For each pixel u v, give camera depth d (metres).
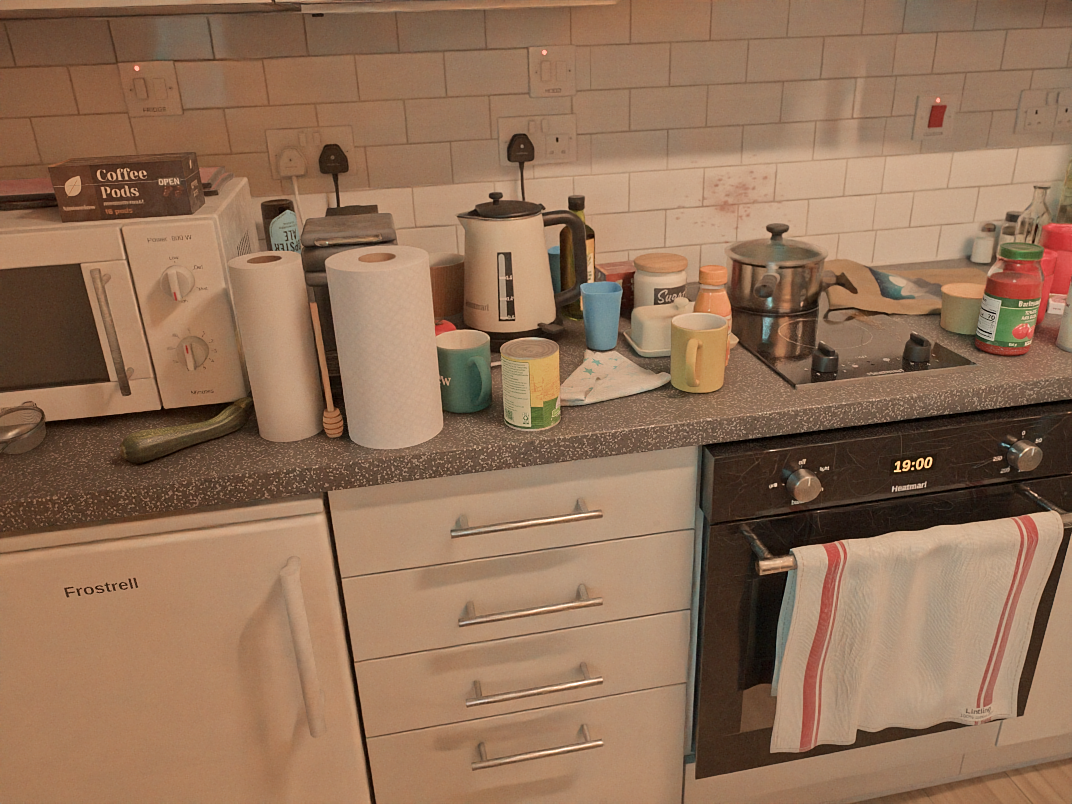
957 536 1.146
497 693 1.228
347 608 1.119
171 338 1.105
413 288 0.980
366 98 1.425
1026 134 1.697
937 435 1.149
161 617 1.050
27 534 0.979
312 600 1.084
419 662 1.178
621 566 1.182
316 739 1.175
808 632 1.157
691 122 1.551
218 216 1.095
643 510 1.152
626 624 1.225
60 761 1.104
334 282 0.974
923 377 1.194
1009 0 1.581
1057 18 1.613
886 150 1.650
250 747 1.157
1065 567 1.361
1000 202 1.746
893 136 1.641
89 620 1.032
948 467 1.175
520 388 1.053
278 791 1.198
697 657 1.311
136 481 0.985
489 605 1.163
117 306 1.076
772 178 1.626
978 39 1.598
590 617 1.207
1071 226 1.509
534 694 1.185
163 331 1.100
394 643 1.156
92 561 1.002
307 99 1.407
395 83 1.425
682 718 1.323
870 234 1.715
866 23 1.544
